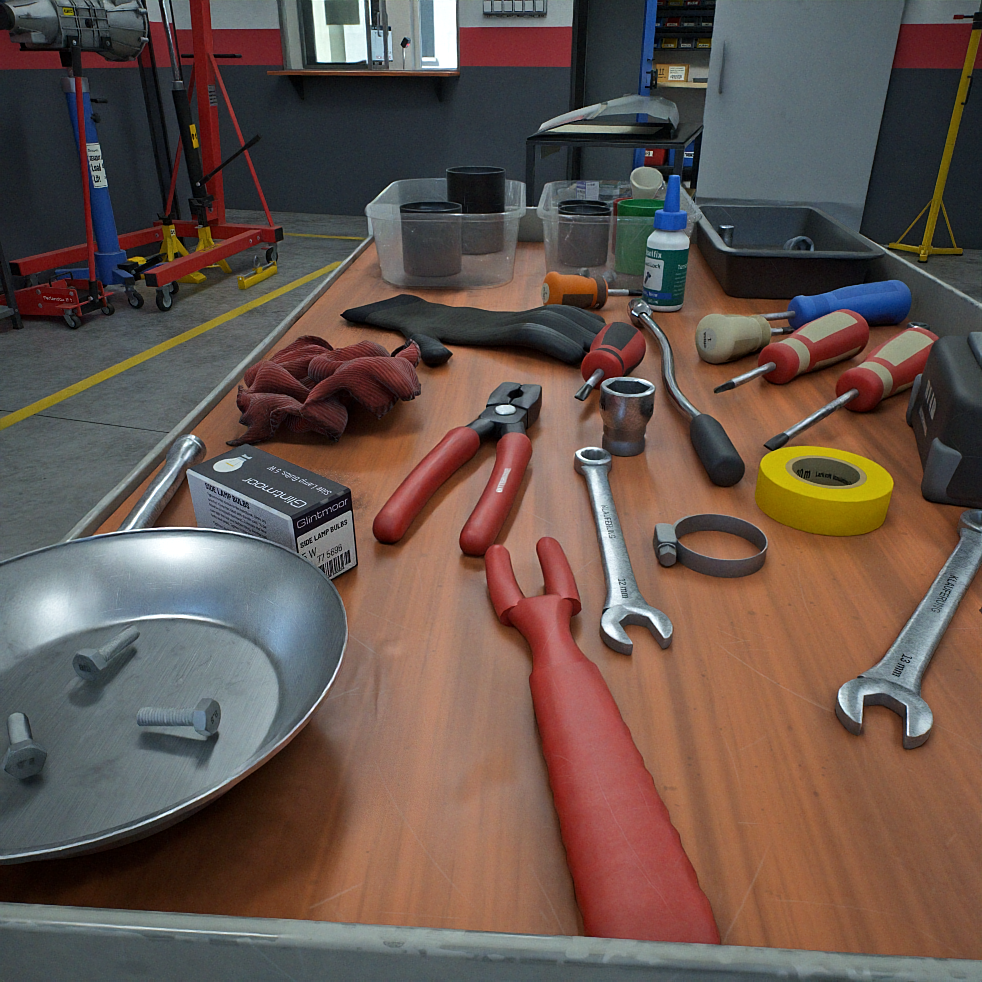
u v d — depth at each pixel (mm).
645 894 206
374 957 171
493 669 308
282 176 6651
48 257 4333
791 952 169
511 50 5767
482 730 280
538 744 274
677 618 336
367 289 809
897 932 216
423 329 657
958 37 5032
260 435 481
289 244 5618
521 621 319
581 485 440
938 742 275
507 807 251
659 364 613
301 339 581
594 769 244
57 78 4421
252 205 6836
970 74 4838
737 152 5603
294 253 5362
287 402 481
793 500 395
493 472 422
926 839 241
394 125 6221
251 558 310
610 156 7104
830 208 5592
